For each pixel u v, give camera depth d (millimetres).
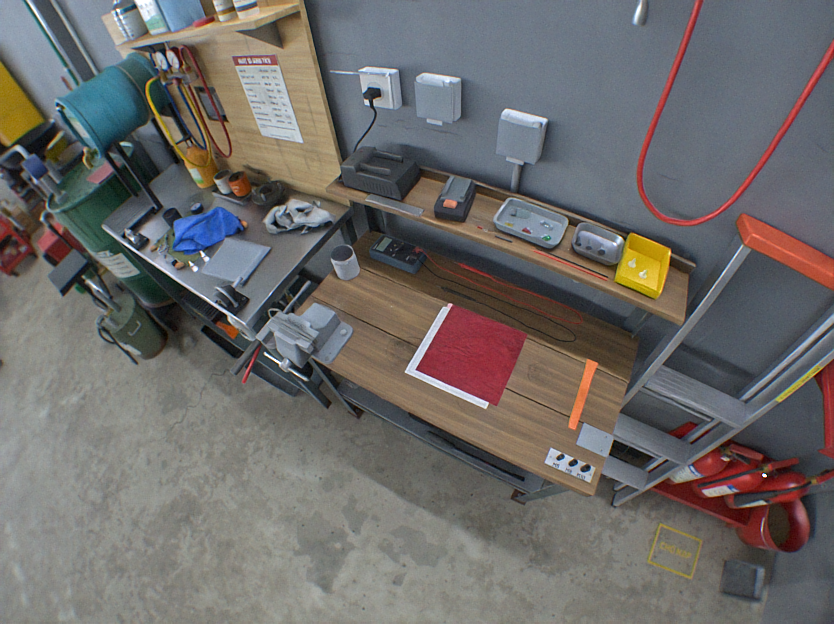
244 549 1330
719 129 479
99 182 1287
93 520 1351
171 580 1229
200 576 1251
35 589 1114
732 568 1127
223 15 619
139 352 1787
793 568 976
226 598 1206
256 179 1342
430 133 833
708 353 897
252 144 1157
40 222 2949
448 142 830
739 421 752
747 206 546
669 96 489
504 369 898
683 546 1224
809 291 572
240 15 603
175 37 675
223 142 1234
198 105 1018
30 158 1053
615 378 868
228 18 628
